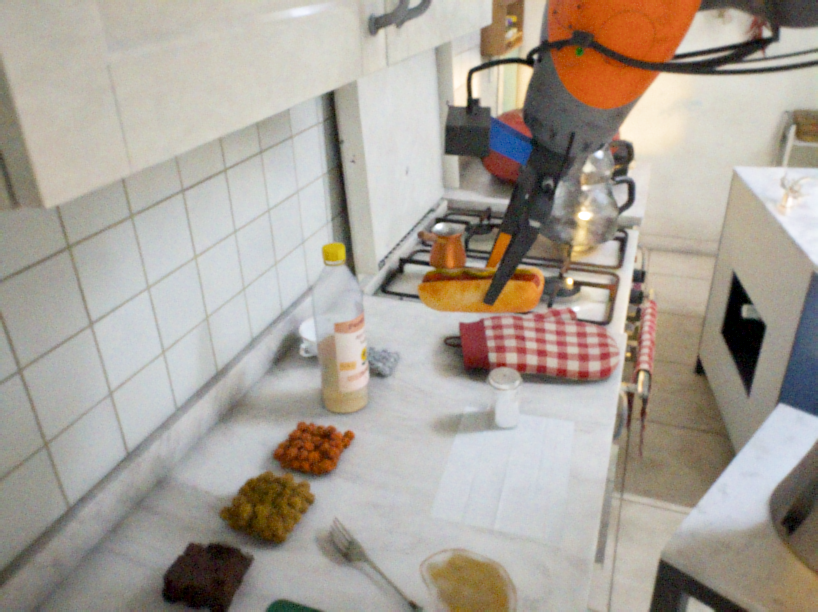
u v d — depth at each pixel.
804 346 1.705
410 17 0.686
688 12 0.566
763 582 0.820
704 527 0.899
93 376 0.800
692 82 3.338
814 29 3.076
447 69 1.749
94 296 0.785
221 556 0.779
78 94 0.329
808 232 1.783
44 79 0.309
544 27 0.629
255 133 1.054
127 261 0.828
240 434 1.005
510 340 1.138
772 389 1.842
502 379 0.981
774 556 0.855
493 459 0.945
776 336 1.835
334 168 1.334
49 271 0.720
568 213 1.554
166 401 0.935
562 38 0.601
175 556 0.804
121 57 0.352
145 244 0.854
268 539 0.815
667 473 2.177
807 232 1.783
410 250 1.670
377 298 1.388
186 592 0.732
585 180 1.529
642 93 0.630
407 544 0.813
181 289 0.933
